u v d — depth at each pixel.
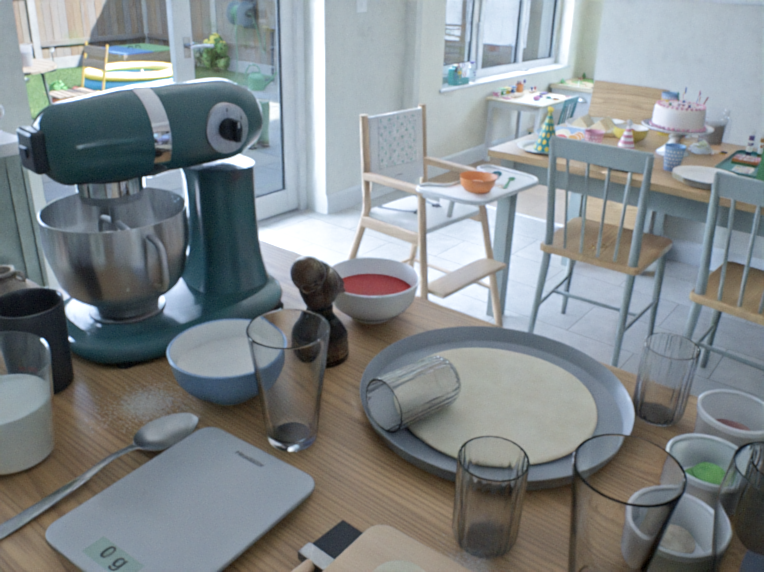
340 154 4.209
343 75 4.030
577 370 0.955
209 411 0.852
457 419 0.831
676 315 3.137
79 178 0.868
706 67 3.341
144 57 9.477
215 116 0.956
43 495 0.707
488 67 5.536
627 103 3.597
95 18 9.903
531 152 2.726
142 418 0.834
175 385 0.901
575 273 3.539
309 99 4.040
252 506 0.680
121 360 0.924
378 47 4.201
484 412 0.846
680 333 2.981
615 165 2.338
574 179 2.636
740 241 3.502
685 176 2.424
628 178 2.335
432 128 4.903
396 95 4.474
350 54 4.025
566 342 2.886
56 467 0.748
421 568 0.583
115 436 0.801
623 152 2.299
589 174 2.537
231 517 0.666
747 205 2.225
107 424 0.821
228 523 0.658
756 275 2.430
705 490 0.685
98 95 0.883
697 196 2.318
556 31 6.236
